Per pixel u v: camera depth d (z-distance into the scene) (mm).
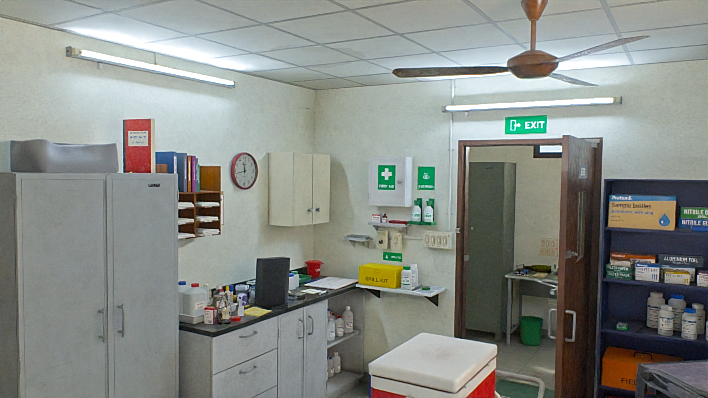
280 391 3750
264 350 3591
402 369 1812
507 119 4112
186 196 3579
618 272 3466
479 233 6085
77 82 3050
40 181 2497
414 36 2983
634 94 3681
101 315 2785
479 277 6104
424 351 1993
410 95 4508
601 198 3808
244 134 4214
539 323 5899
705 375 2153
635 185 3684
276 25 2793
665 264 3481
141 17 2677
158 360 3101
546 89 3966
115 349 2862
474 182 6092
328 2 2402
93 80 3131
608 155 3776
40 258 2510
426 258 4491
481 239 6076
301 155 4390
